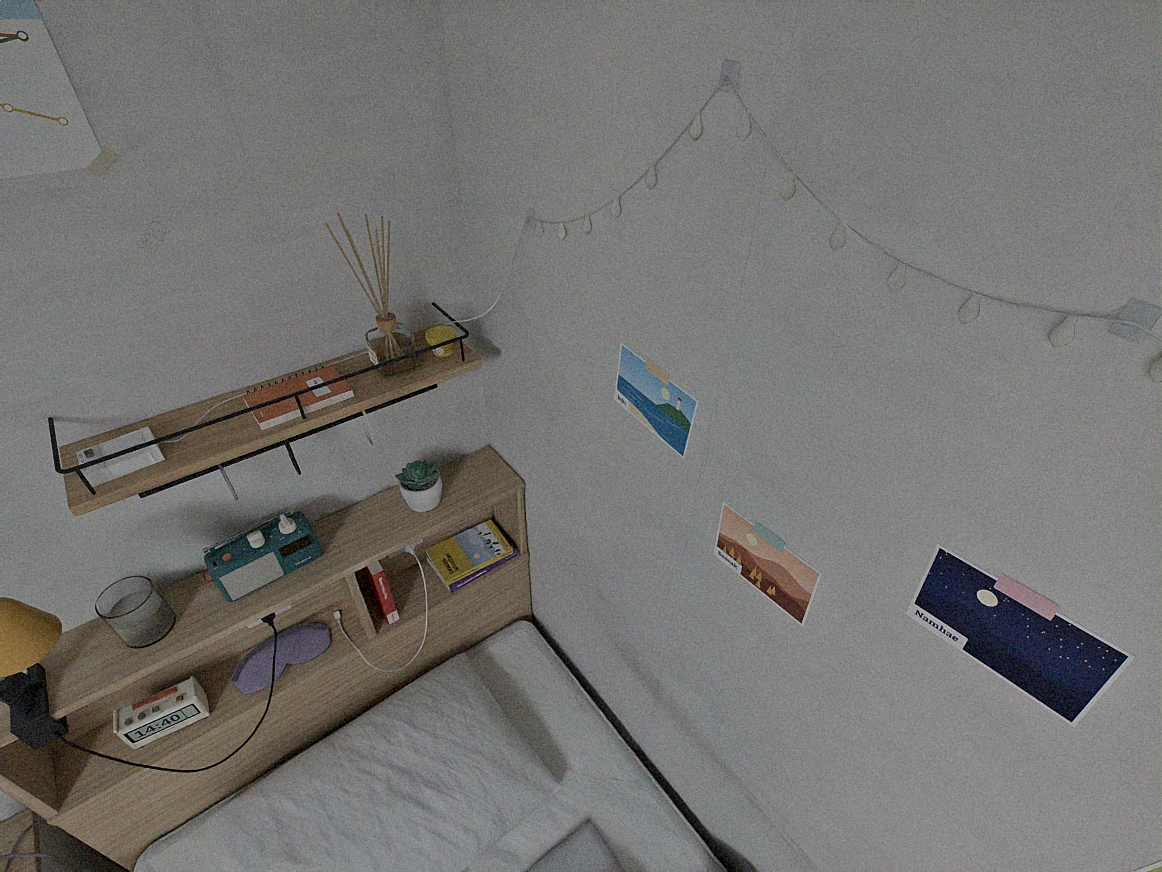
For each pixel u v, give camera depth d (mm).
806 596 710
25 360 778
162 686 1160
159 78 712
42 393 809
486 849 1150
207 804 1228
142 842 1172
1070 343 402
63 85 666
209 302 873
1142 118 334
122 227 766
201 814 1218
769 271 574
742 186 562
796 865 986
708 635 927
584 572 1225
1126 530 418
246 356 946
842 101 460
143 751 1086
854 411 559
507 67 779
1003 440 461
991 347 443
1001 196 401
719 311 647
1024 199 392
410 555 1389
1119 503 416
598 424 947
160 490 895
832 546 647
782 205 536
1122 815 502
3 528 867
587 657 1408
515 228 919
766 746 917
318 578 1089
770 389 631
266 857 1061
